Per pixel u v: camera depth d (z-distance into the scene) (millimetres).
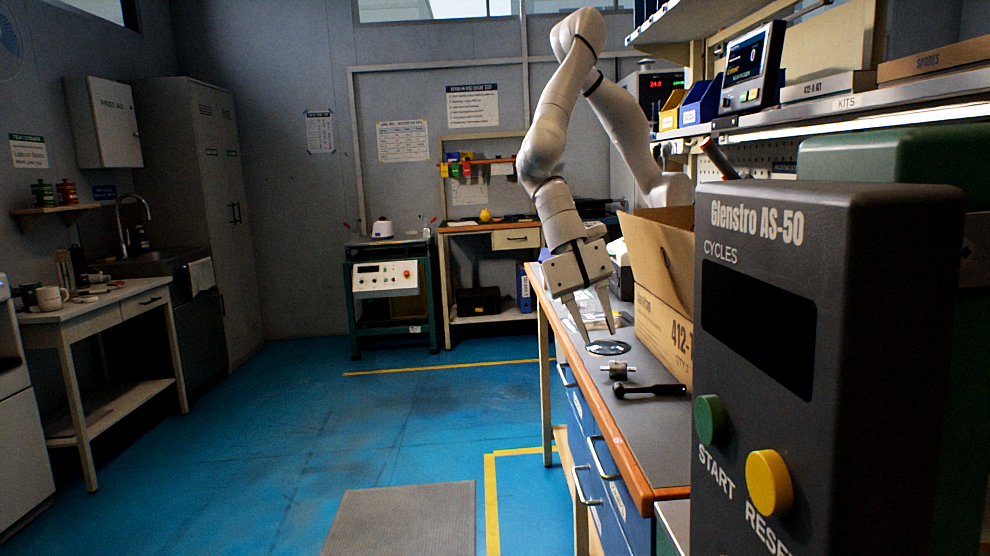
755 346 280
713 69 2050
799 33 1508
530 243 3780
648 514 634
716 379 331
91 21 3136
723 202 309
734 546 319
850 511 223
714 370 333
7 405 2066
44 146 2740
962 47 671
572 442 1340
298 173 4226
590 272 923
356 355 3839
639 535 757
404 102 4168
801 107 975
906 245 203
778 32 1144
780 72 1418
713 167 1975
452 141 4237
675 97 1724
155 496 2291
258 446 2671
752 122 1150
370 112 4170
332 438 2707
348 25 4052
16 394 2111
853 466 219
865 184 235
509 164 3960
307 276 4373
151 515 2159
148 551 1945
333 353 4015
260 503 2196
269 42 4047
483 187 4264
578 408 1217
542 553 1816
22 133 2614
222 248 3681
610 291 1624
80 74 3025
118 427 2980
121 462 2595
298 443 2677
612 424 805
